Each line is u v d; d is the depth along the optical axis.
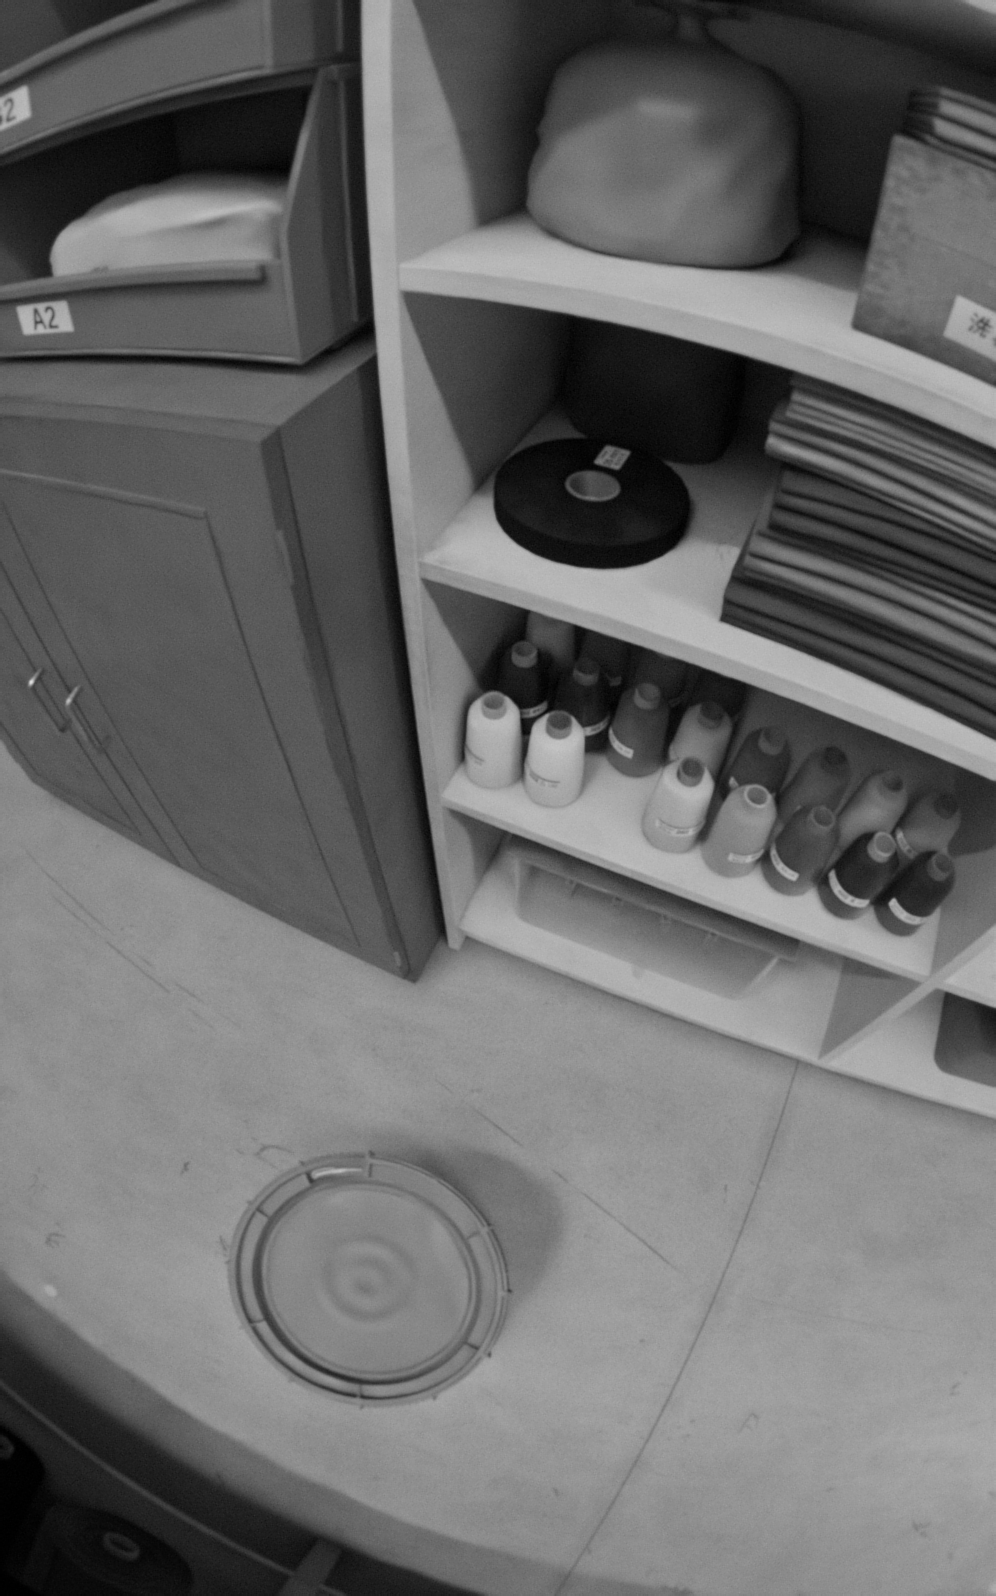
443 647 0.694
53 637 0.725
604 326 0.578
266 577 0.496
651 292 0.355
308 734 0.644
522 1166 1.023
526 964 1.207
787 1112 1.070
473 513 0.609
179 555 0.515
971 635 0.446
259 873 1.015
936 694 0.488
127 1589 0.334
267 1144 1.018
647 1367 0.841
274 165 0.557
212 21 0.226
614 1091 1.092
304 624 0.528
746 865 0.772
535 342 0.613
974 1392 0.753
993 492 0.362
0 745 1.412
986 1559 0.515
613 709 0.922
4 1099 0.997
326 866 0.871
